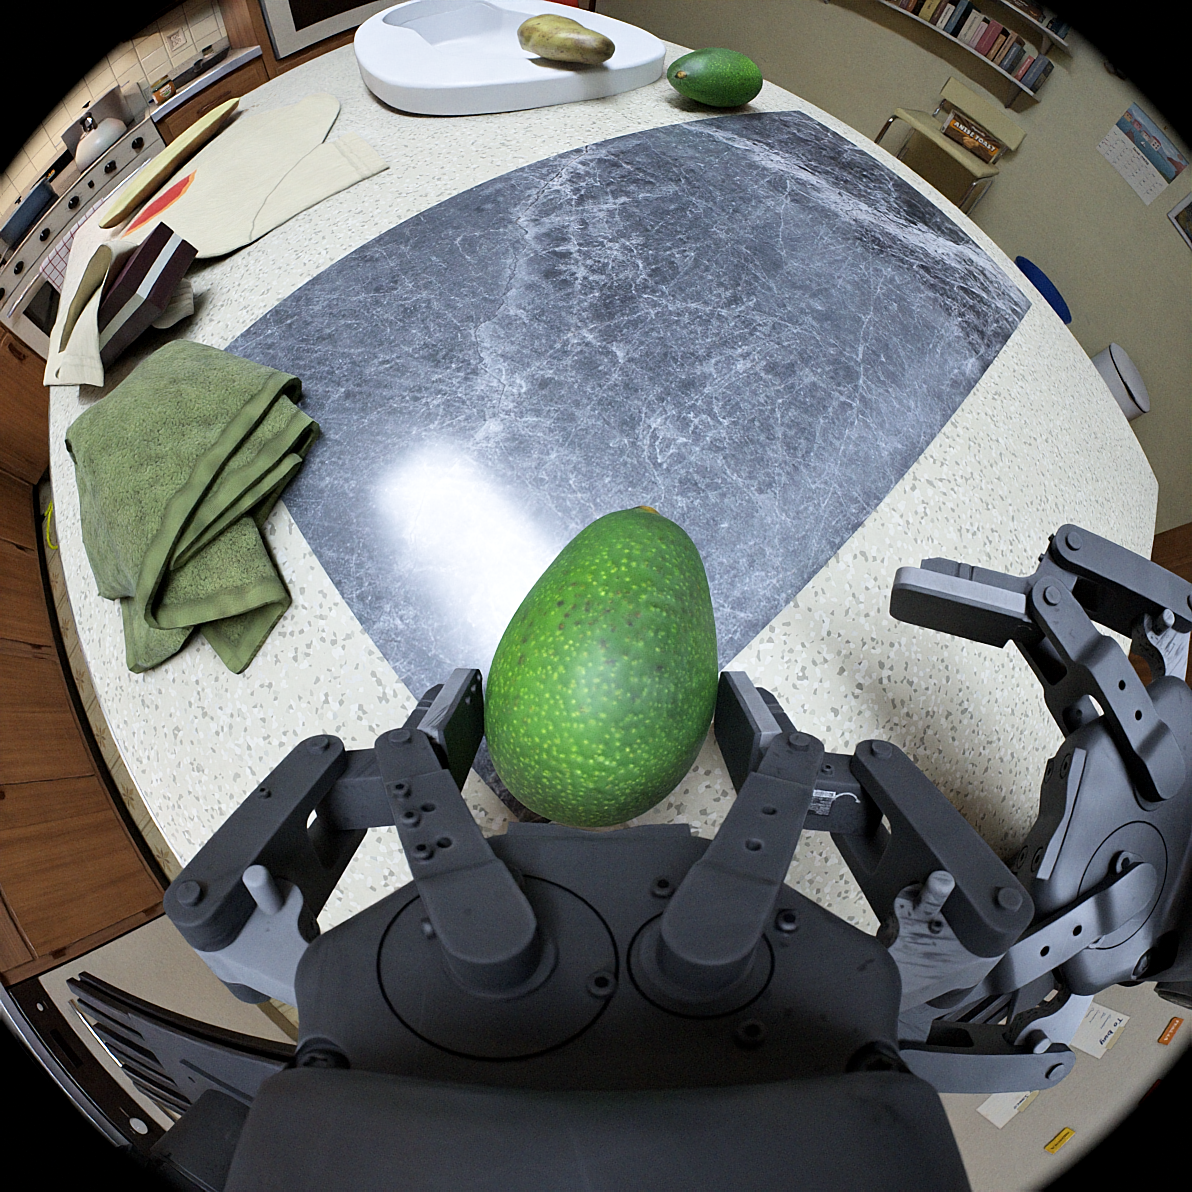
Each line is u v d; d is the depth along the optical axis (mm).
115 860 663
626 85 256
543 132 242
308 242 210
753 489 200
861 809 90
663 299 214
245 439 163
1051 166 647
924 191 279
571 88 238
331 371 195
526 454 194
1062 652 81
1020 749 193
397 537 185
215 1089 85
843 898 175
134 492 124
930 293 241
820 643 193
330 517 183
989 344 240
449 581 183
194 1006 543
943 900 53
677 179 236
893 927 57
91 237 212
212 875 50
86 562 167
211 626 166
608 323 209
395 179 224
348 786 89
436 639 179
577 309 209
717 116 265
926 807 72
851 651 193
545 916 57
